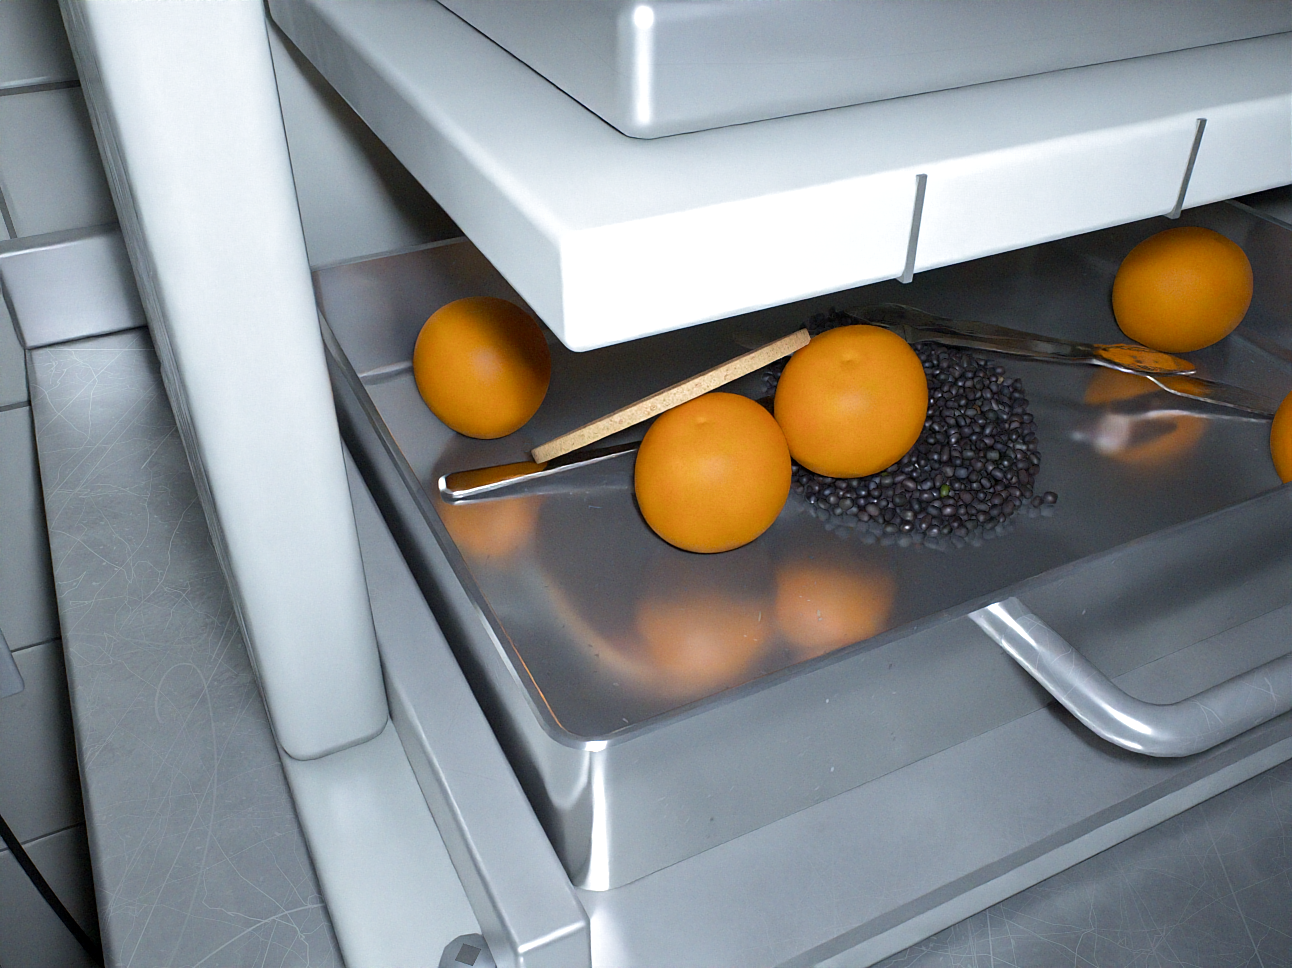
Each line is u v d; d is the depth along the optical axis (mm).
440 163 239
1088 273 544
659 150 218
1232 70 261
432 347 398
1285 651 345
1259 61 266
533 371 402
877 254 217
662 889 279
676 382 463
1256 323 487
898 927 284
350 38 284
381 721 310
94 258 541
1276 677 273
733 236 200
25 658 659
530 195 201
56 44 506
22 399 581
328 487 263
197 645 389
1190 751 264
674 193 201
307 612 278
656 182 206
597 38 216
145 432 494
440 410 406
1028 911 309
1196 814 334
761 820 287
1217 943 301
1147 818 318
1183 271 449
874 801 300
